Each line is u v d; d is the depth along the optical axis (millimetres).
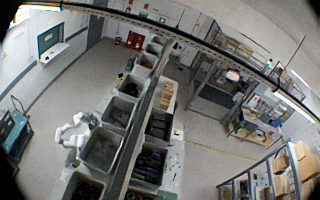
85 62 4308
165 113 1558
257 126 3713
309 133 3688
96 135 1105
